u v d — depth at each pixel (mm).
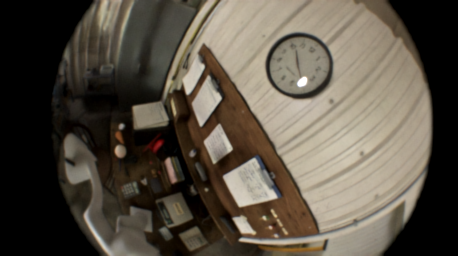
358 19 187
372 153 240
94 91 832
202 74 809
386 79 182
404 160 122
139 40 799
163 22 810
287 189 448
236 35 610
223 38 702
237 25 612
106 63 845
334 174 349
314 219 382
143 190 639
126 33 610
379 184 202
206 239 679
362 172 269
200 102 807
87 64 523
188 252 512
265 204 523
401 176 120
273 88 490
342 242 599
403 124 134
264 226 528
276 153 491
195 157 872
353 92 282
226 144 673
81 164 100
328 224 319
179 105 904
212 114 745
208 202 709
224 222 645
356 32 220
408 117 112
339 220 289
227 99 649
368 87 241
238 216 662
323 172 381
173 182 796
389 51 128
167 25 872
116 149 580
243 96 623
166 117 882
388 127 197
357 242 408
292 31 407
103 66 798
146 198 618
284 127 486
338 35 280
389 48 125
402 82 120
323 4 268
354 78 281
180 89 1094
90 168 127
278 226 470
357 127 293
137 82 1220
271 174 484
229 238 596
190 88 899
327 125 369
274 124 520
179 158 1030
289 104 468
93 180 121
